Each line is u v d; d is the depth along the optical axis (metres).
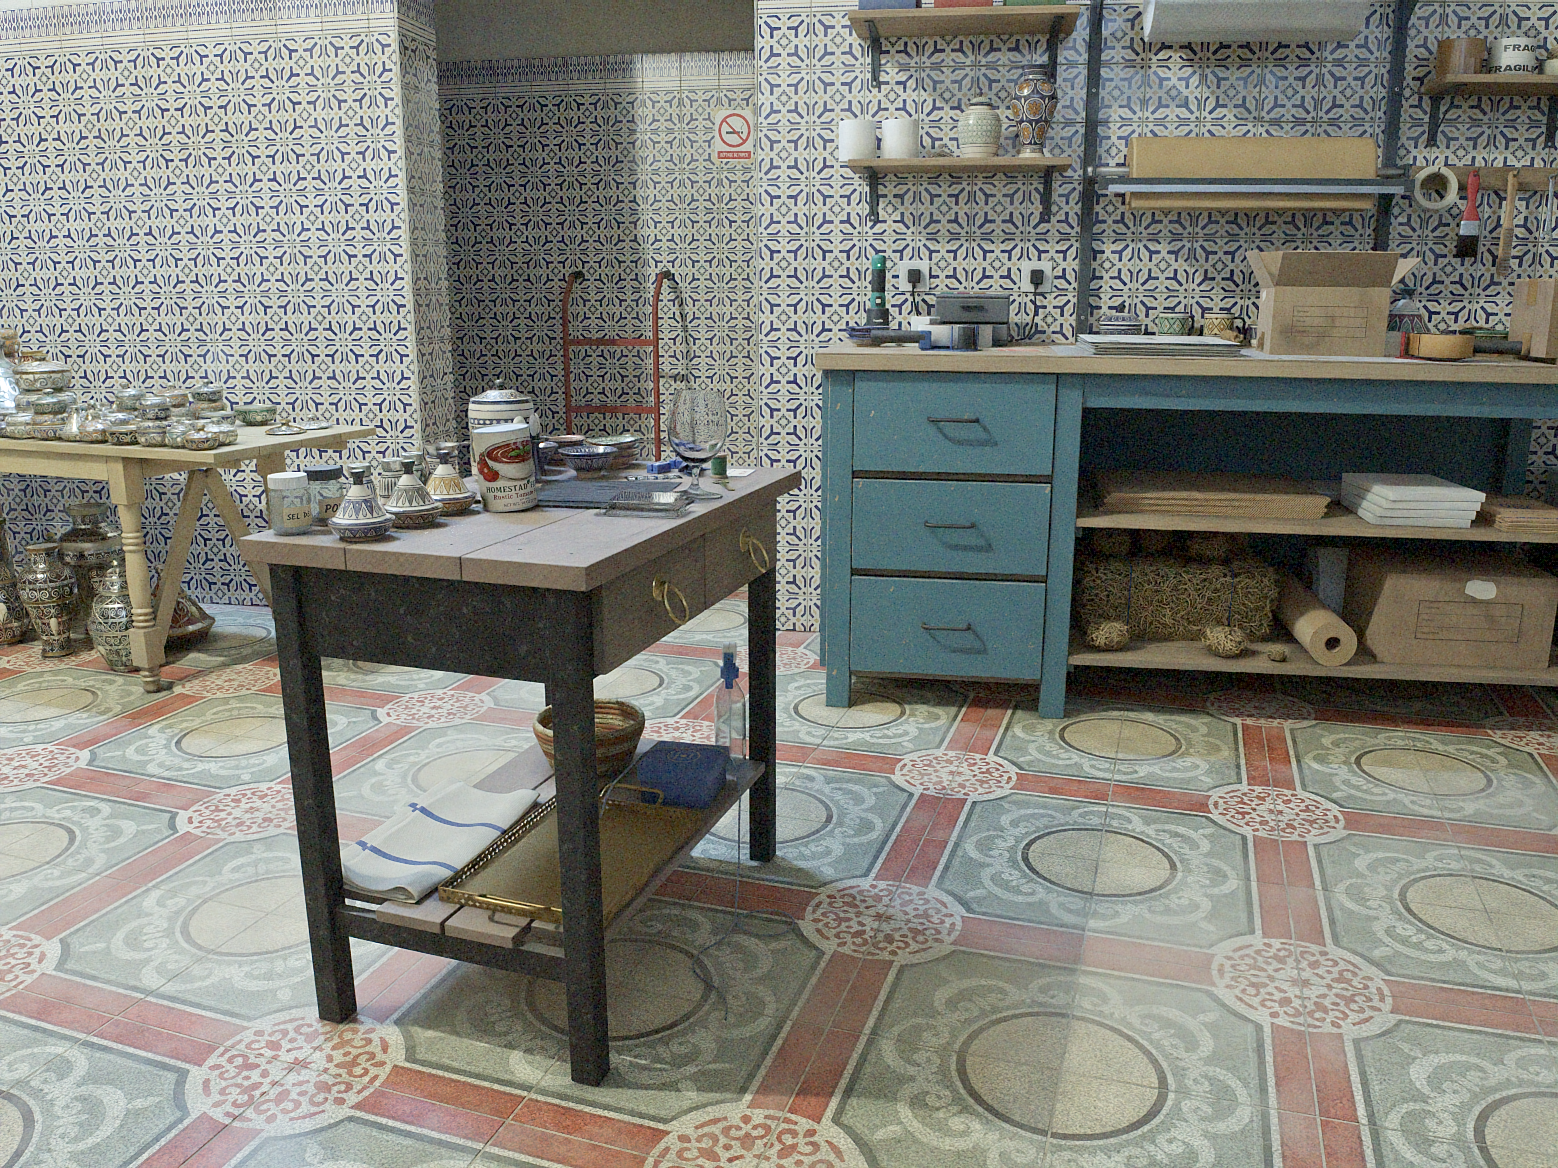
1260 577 3.016
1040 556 2.869
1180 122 3.207
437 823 1.893
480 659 1.505
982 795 2.520
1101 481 3.086
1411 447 3.286
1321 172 2.966
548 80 4.684
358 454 3.819
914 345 3.067
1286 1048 1.664
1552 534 2.681
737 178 4.658
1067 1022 1.733
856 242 3.418
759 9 3.310
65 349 3.901
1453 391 2.648
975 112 3.139
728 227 4.709
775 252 3.461
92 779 2.578
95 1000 1.766
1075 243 3.323
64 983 1.808
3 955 1.882
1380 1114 1.523
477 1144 1.478
